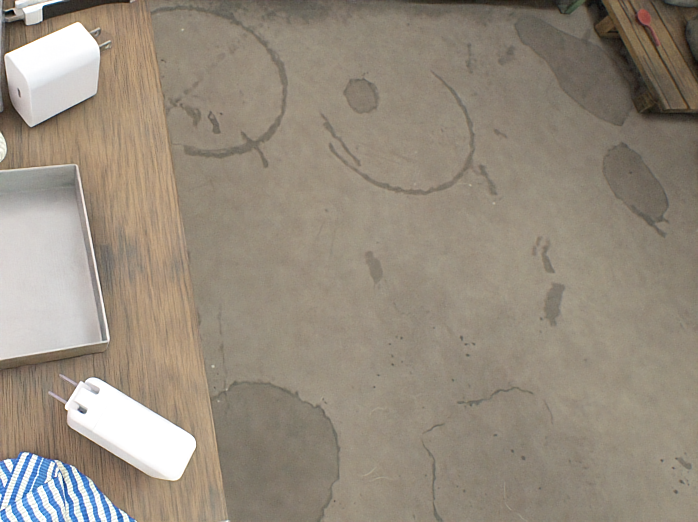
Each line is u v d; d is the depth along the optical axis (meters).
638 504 1.363
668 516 1.366
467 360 1.428
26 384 0.381
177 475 0.303
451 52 1.854
